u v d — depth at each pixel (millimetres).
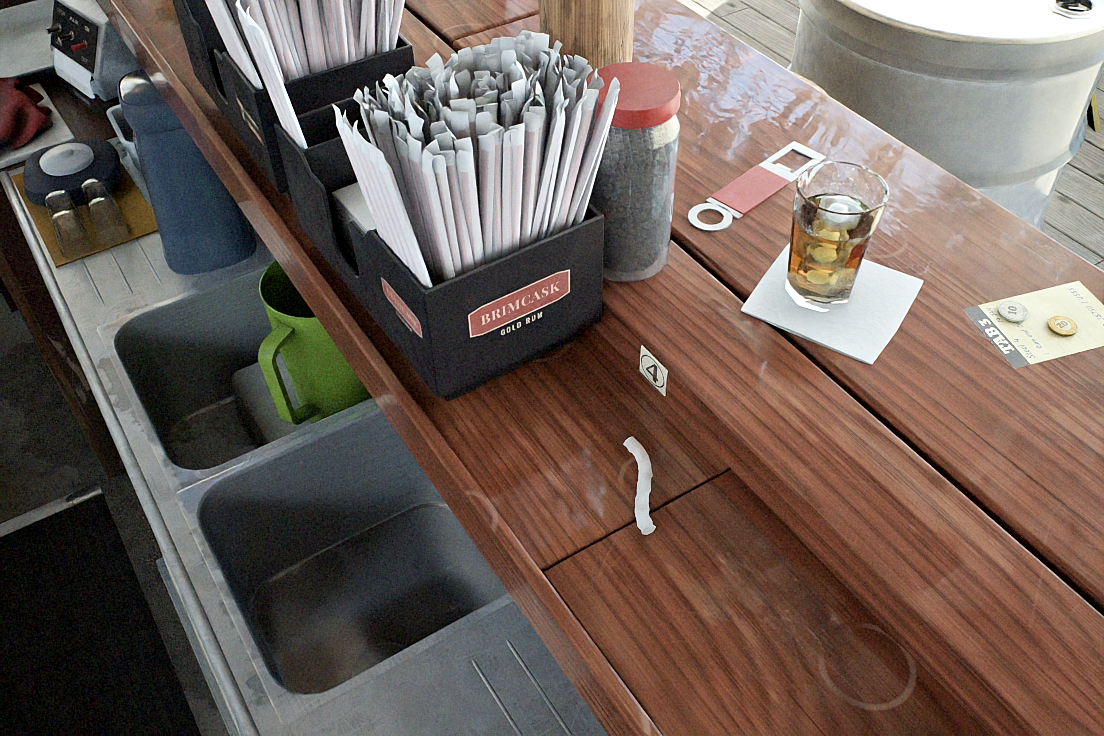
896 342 852
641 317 879
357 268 949
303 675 1294
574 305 864
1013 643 660
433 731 1021
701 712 672
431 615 1350
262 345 1284
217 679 1176
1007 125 1928
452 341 804
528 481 808
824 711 671
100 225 1598
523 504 792
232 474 1252
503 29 1236
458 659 1075
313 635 1333
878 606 709
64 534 2141
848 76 1988
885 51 1894
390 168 680
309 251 1012
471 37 1224
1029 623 669
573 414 856
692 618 721
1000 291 893
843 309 878
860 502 739
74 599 2031
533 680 1056
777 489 764
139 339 1473
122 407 1333
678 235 958
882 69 1921
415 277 772
